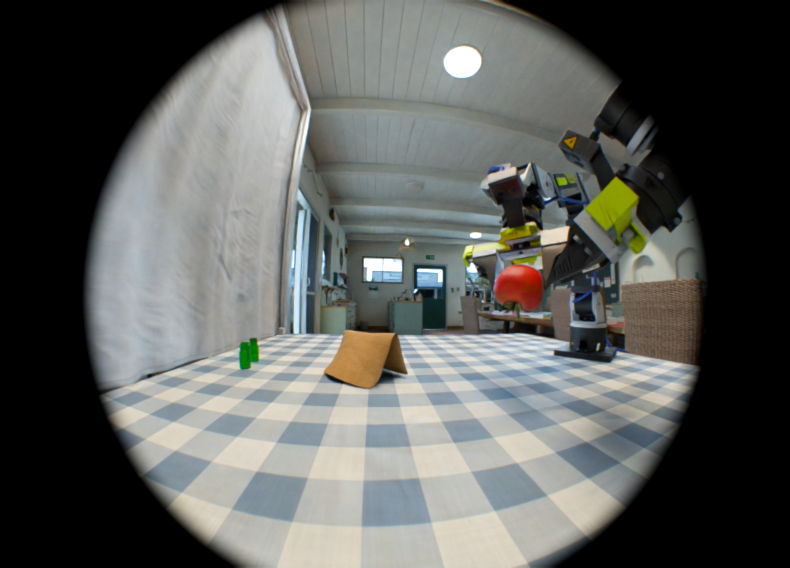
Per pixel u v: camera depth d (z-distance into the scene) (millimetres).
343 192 4019
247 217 598
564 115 1776
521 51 1188
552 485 117
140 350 250
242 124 465
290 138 824
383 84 1720
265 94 552
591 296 455
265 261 739
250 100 468
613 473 108
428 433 208
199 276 403
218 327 462
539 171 339
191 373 309
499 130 2057
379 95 1859
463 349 624
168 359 306
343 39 1216
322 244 3759
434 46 1288
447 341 760
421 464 160
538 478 128
